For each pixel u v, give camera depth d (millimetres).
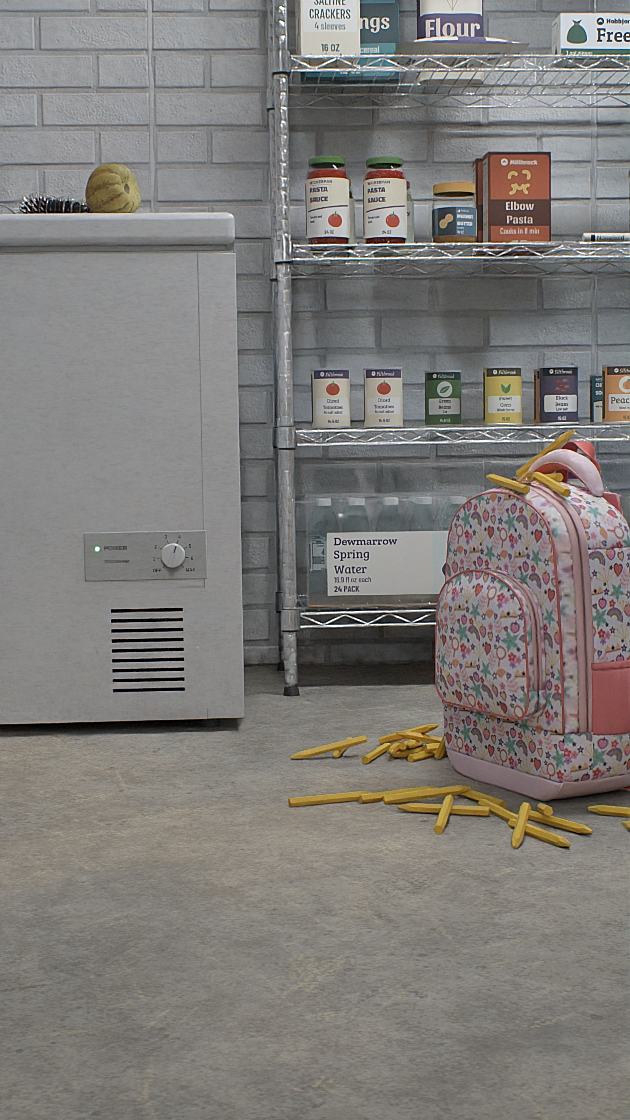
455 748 2253
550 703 2049
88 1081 1200
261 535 3296
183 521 2572
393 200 2939
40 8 3175
